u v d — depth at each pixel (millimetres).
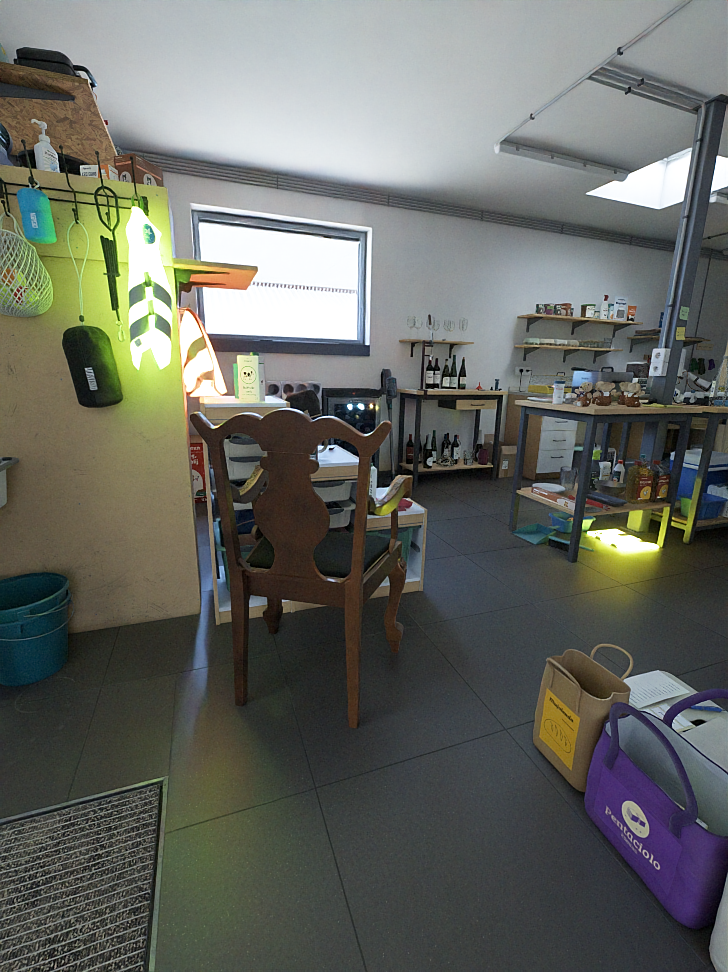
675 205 4020
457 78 2346
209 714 1403
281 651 1725
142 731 1331
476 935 862
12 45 2153
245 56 2211
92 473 1694
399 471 4528
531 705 1470
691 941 857
